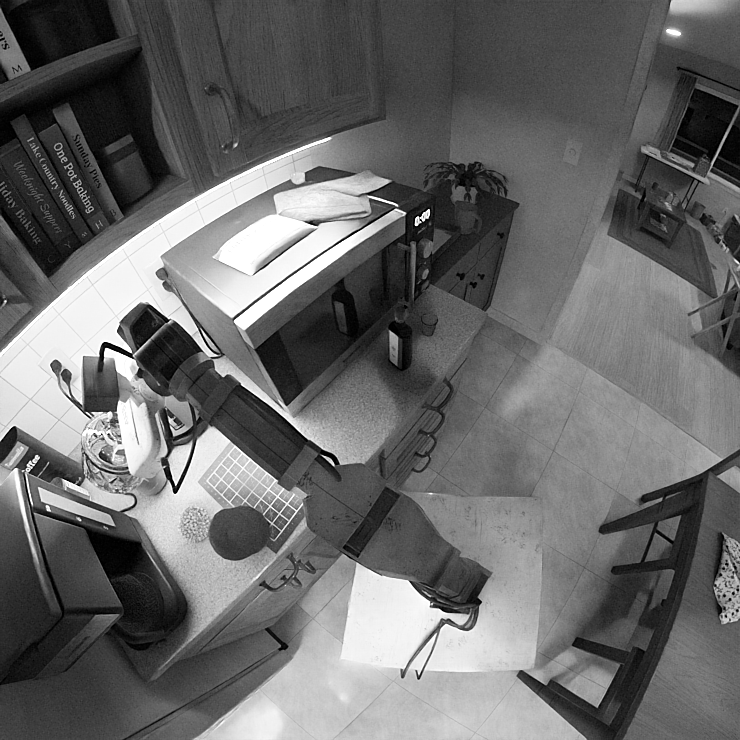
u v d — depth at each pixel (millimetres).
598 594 1007
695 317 1983
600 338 1901
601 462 1403
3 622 151
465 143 1332
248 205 690
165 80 261
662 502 820
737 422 1361
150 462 318
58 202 269
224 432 272
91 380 279
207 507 568
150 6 181
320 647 1008
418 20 755
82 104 323
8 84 134
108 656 334
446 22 839
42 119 281
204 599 452
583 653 852
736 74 1647
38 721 140
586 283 2247
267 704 826
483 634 450
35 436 525
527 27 730
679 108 2483
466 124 1249
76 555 279
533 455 1483
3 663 124
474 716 764
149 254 631
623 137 812
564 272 1462
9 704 128
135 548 468
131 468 315
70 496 367
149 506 562
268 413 277
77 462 598
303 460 270
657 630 467
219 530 471
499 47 861
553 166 1126
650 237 2759
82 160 274
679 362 1722
